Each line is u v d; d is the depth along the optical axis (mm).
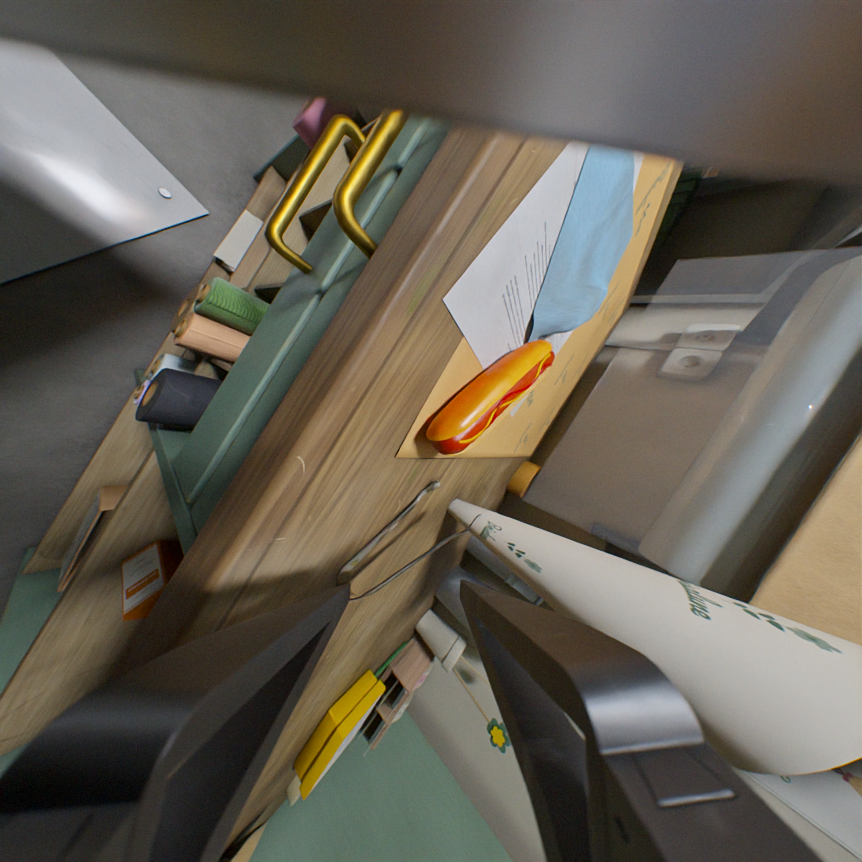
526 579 199
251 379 193
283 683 63
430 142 162
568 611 174
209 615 94
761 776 350
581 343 377
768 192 559
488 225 105
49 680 329
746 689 120
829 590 197
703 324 514
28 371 481
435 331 112
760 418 268
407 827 414
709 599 158
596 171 148
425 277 93
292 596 130
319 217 292
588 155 133
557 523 569
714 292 513
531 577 194
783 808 336
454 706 562
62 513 535
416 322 101
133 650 103
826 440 235
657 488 501
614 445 560
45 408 516
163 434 290
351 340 91
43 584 532
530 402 315
